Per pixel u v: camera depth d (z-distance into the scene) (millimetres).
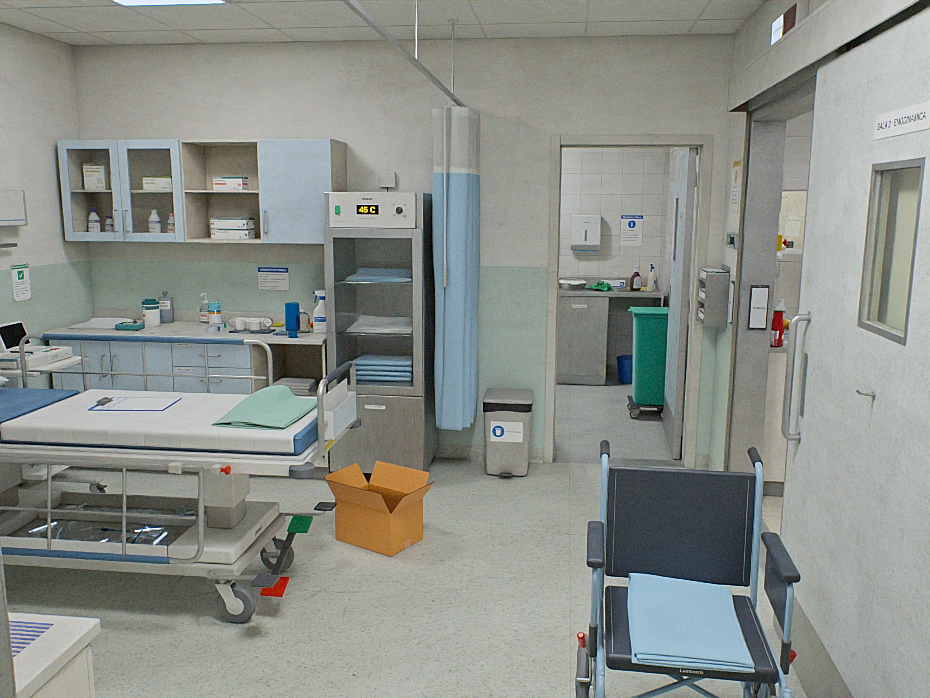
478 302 5219
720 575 2490
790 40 3094
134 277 5469
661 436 5971
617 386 7610
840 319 2563
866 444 2315
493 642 3149
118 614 3345
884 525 2171
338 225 4613
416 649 3096
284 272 5332
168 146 4920
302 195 4876
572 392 7356
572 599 3496
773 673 2072
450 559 3882
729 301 4600
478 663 3004
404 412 4767
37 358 4185
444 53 4967
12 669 909
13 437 3172
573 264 8031
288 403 3449
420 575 3713
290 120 5153
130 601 3455
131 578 3666
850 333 2469
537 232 5094
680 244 5399
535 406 5297
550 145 4990
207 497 3367
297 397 3566
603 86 4891
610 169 7826
